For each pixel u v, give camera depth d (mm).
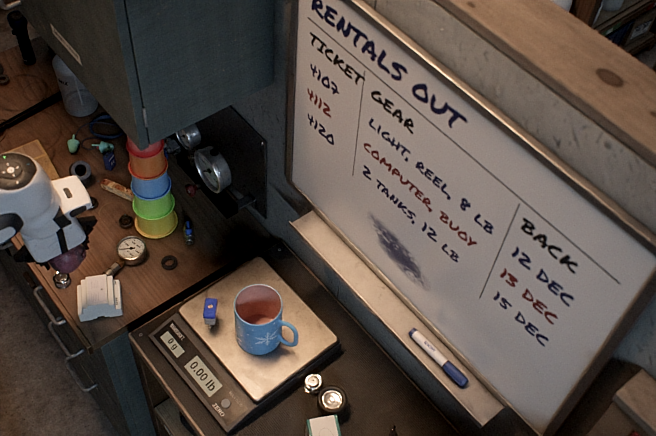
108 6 1183
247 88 1491
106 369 1865
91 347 1733
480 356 1385
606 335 1084
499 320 1280
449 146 1161
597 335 1099
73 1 1307
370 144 1335
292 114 1501
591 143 952
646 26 3663
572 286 1091
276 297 1602
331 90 1351
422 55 1105
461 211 1217
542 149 1010
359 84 1272
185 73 1356
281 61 1470
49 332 2745
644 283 977
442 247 1310
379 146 1315
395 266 1475
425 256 1369
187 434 1900
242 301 1617
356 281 1535
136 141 1407
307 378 1644
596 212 984
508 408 1387
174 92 1370
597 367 1127
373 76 1230
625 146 915
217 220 1951
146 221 1866
